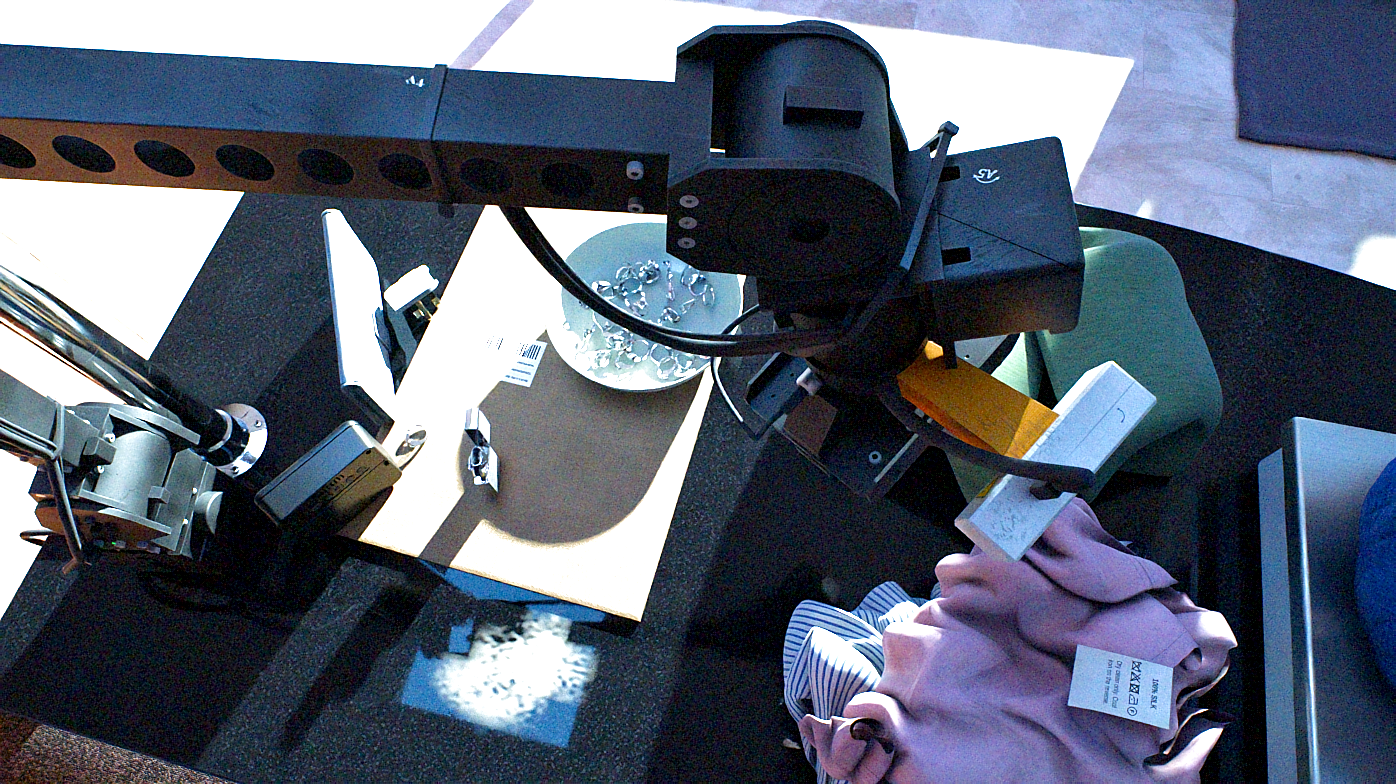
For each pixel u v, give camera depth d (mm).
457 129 263
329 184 282
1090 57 2155
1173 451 701
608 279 843
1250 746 637
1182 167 1990
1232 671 661
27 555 1389
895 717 496
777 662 685
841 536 727
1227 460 736
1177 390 625
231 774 670
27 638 727
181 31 2392
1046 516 324
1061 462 327
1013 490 326
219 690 699
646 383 788
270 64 271
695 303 821
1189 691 510
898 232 271
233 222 913
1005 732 480
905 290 303
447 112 266
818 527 731
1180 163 1996
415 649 705
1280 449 686
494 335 827
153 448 622
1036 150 308
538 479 760
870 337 340
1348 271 1844
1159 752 489
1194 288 811
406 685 693
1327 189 1941
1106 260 681
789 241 278
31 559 1398
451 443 780
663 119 268
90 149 290
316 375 824
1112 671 461
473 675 694
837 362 363
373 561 740
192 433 656
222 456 773
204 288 877
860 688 575
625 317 361
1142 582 517
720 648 692
